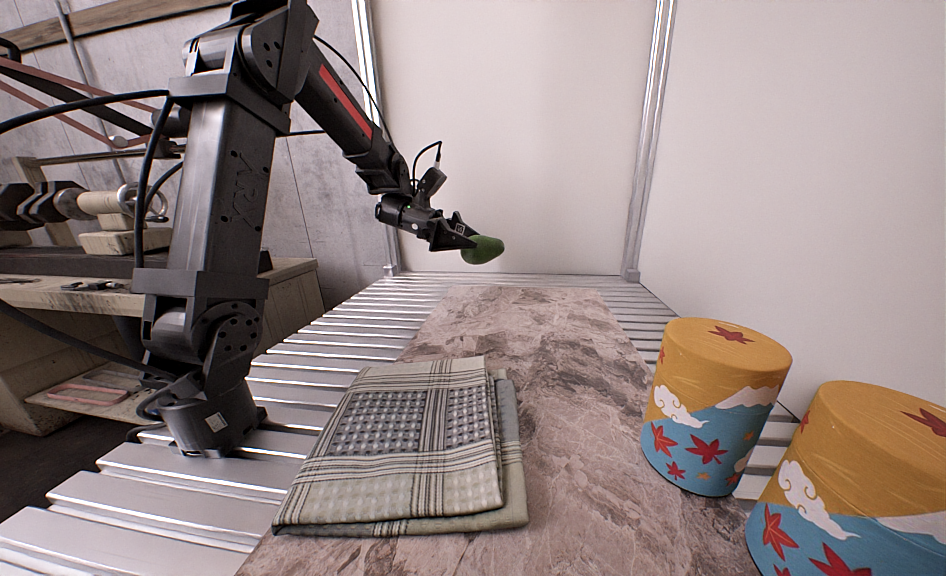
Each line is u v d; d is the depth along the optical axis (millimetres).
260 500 224
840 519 126
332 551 180
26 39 1100
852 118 232
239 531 192
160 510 204
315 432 282
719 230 406
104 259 880
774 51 310
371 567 172
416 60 635
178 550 181
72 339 183
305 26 288
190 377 220
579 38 585
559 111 637
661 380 215
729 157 386
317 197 1154
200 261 233
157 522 201
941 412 131
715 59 415
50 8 1053
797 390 280
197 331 225
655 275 607
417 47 626
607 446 253
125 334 1662
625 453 245
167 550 180
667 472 218
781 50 301
